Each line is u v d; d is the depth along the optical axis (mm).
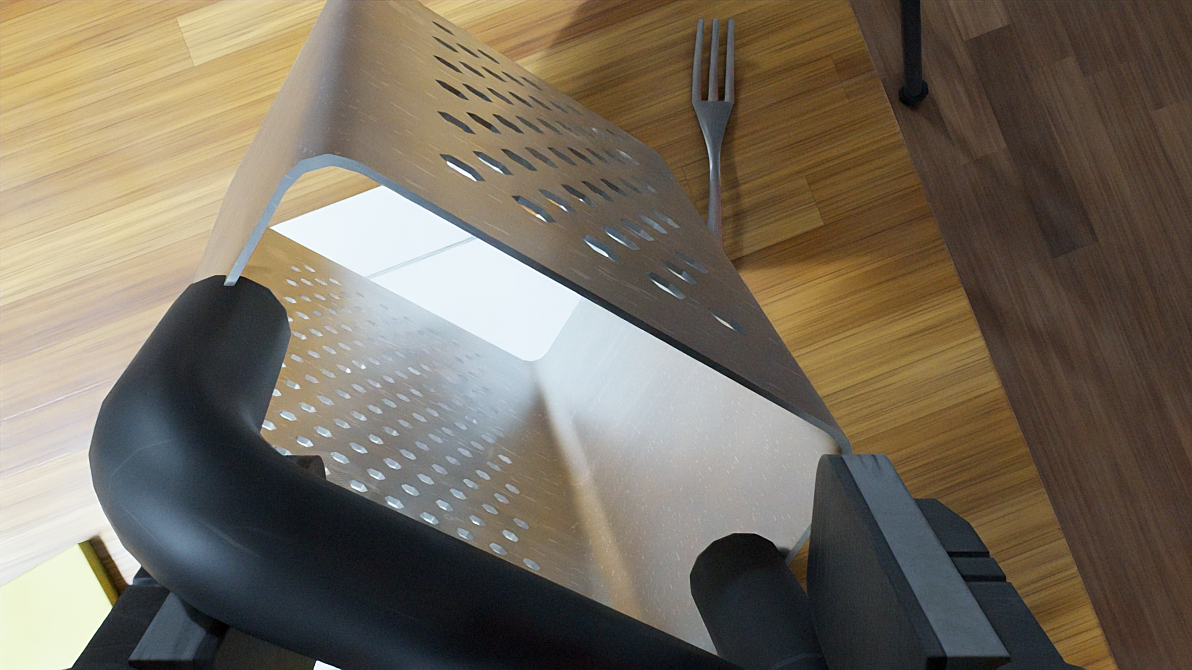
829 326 426
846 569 105
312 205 426
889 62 1367
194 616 86
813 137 431
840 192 429
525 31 431
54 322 422
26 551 417
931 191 1359
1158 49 1373
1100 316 1353
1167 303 1355
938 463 424
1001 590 96
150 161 426
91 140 426
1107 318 1353
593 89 430
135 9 429
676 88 431
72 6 429
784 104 431
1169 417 1347
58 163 426
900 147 431
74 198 425
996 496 424
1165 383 1350
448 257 424
